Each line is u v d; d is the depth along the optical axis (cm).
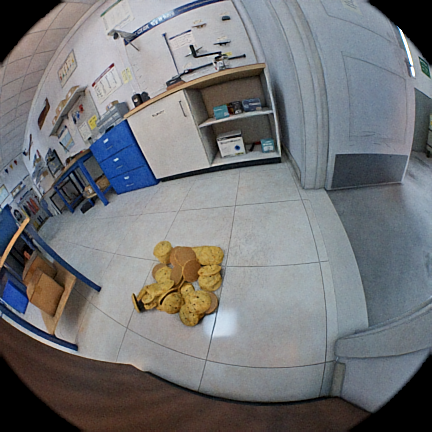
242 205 100.5
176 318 55.2
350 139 58.0
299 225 74.3
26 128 153.1
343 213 68.3
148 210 132.8
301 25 24.2
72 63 80.2
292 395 17.9
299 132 80.2
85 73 102.5
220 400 21.8
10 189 216.8
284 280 56.0
